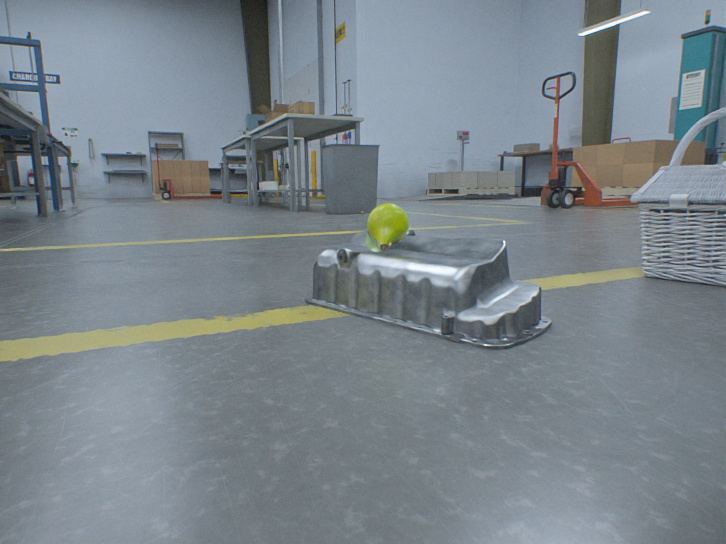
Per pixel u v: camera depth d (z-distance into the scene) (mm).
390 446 395
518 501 325
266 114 5228
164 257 1513
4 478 356
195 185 11126
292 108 4346
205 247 1763
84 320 788
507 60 10466
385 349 632
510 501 325
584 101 8552
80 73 12665
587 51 8367
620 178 6190
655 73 7902
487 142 10558
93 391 509
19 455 387
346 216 3608
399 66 9389
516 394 492
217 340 677
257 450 391
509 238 1970
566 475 353
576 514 311
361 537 293
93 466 371
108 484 348
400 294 748
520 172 10836
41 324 767
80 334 711
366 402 477
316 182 10765
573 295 934
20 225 2990
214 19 13853
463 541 288
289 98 12654
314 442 403
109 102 13042
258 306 870
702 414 445
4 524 307
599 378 530
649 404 466
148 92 13407
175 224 2947
